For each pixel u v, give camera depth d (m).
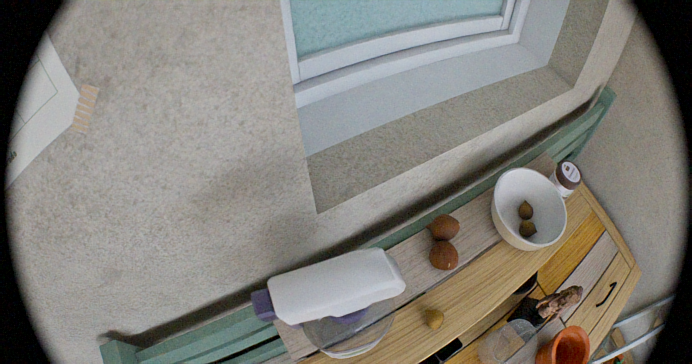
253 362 0.591
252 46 0.172
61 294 0.214
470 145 0.446
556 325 0.631
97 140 0.150
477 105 0.472
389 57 0.490
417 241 0.437
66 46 0.094
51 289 0.199
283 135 0.247
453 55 0.541
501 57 0.558
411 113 0.458
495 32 0.564
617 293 0.649
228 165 0.239
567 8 0.423
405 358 0.351
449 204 0.473
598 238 0.805
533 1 0.493
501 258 0.417
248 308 0.392
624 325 0.832
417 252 0.428
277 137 0.245
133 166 0.184
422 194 0.490
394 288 0.174
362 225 0.461
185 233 0.270
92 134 0.145
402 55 0.494
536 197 0.443
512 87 0.503
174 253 0.283
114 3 0.098
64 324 0.248
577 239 0.759
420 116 0.455
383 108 0.464
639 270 0.672
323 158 0.415
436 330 0.369
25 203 0.129
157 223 0.239
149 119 0.167
